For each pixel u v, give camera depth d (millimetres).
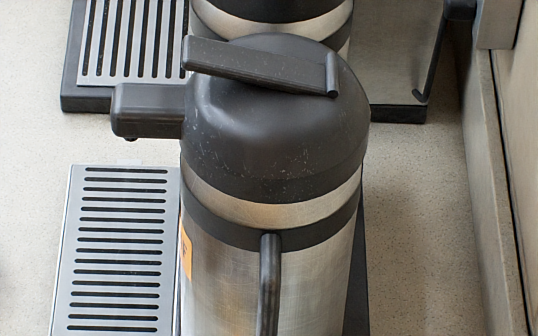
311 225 1279
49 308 1690
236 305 1355
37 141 1863
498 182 1678
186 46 1232
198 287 1376
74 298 1671
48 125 1882
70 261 1706
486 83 1785
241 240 1288
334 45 1455
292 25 1420
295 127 1221
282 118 1226
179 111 1262
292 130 1220
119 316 1657
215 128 1230
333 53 1264
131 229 1741
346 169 1256
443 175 1848
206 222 1299
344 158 1243
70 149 1856
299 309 1361
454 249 1769
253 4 1385
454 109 1926
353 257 1606
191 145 1252
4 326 1671
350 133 1244
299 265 1315
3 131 1872
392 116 1894
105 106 1886
